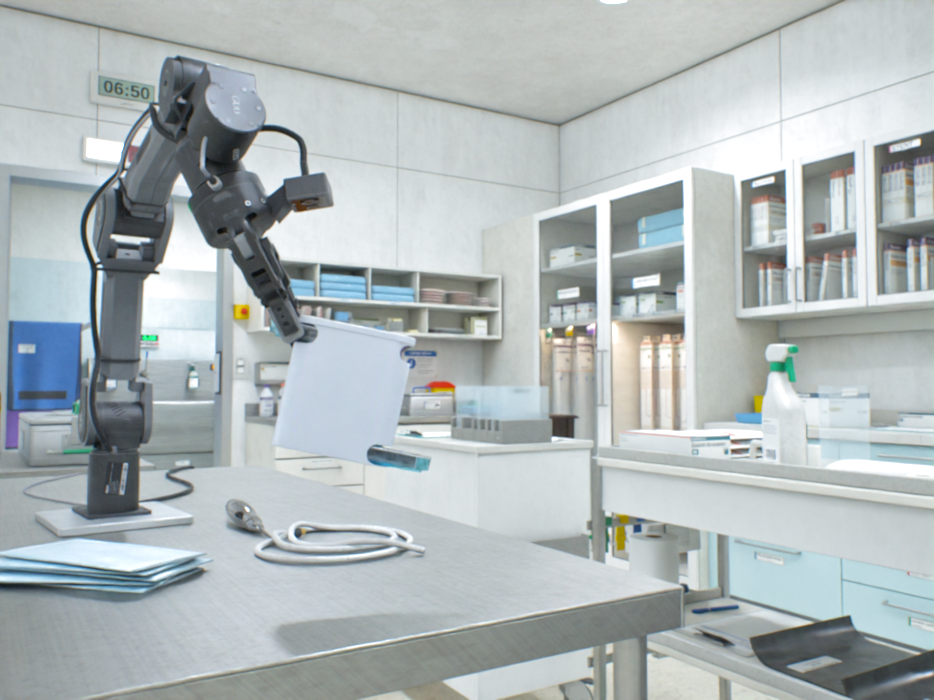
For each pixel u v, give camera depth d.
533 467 2.530
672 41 4.490
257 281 0.765
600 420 4.440
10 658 0.549
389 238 5.162
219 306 4.659
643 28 4.326
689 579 3.866
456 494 2.523
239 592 0.722
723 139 4.621
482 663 0.629
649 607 0.723
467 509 2.465
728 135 4.589
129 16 4.192
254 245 0.733
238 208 0.765
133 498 1.082
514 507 2.487
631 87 5.186
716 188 4.007
